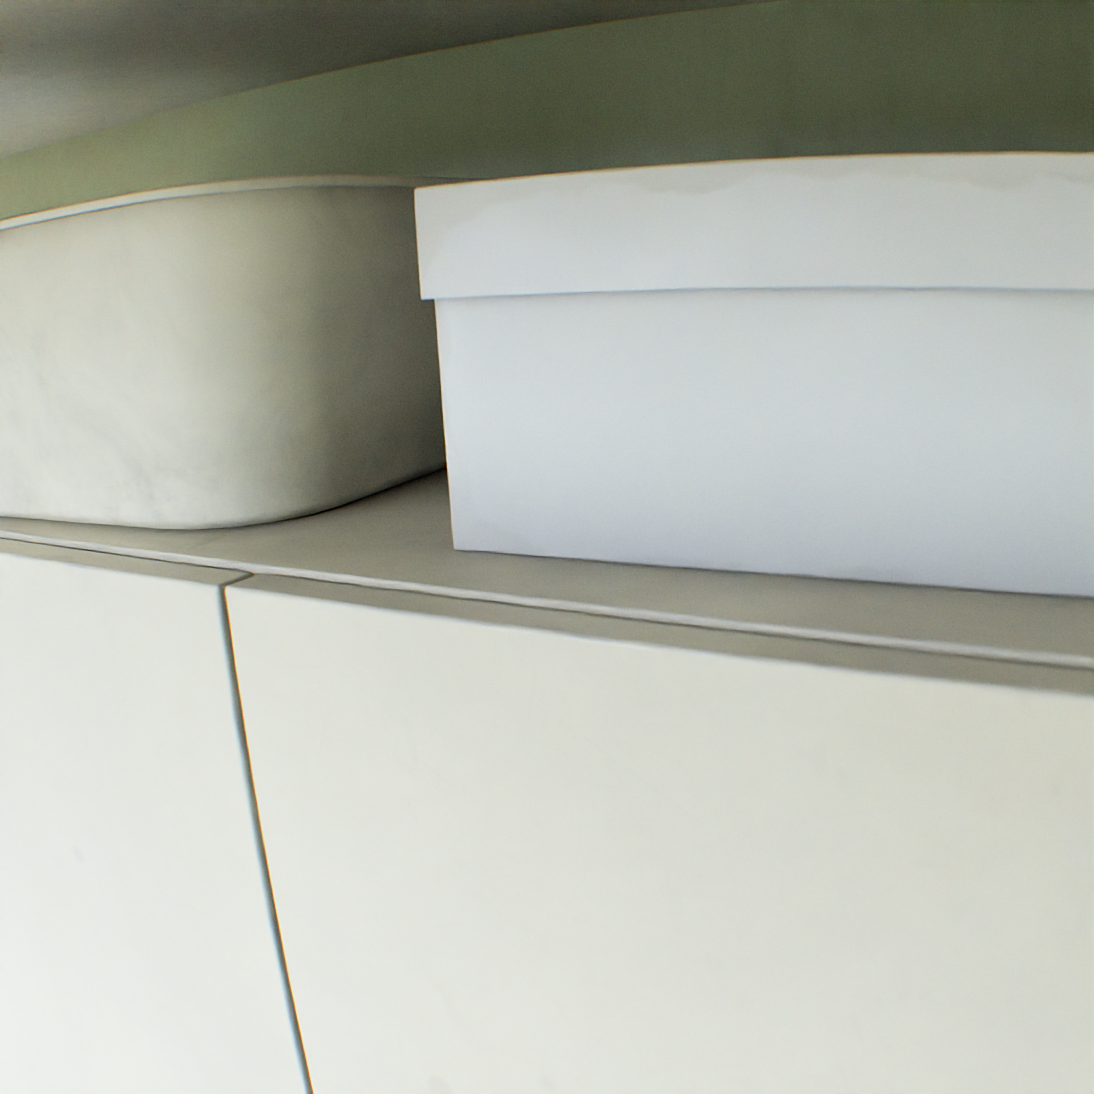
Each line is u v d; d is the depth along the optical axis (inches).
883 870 11.08
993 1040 10.84
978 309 11.88
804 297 12.73
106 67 22.99
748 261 12.81
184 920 17.30
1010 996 10.64
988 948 10.67
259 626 14.70
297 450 17.61
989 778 10.32
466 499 15.41
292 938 15.97
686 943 12.49
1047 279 11.35
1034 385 11.79
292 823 15.31
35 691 17.95
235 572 15.58
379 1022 15.48
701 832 12.05
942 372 12.23
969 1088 11.09
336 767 14.59
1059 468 11.87
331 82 27.69
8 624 17.92
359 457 18.84
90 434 17.80
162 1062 19.01
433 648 13.30
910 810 10.80
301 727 14.74
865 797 11.01
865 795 11.01
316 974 15.91
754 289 12.98
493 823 13.47
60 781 18.21
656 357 13.72
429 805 13.92
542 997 13.78
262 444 17.25
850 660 11.02
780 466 13.34
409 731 13.79
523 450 14.84
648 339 13.71
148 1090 19.63
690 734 11.85
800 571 13.54
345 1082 16.29
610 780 12.48
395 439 19.68
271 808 15.46
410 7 20.94
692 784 11.97
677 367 13.63
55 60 21.28
